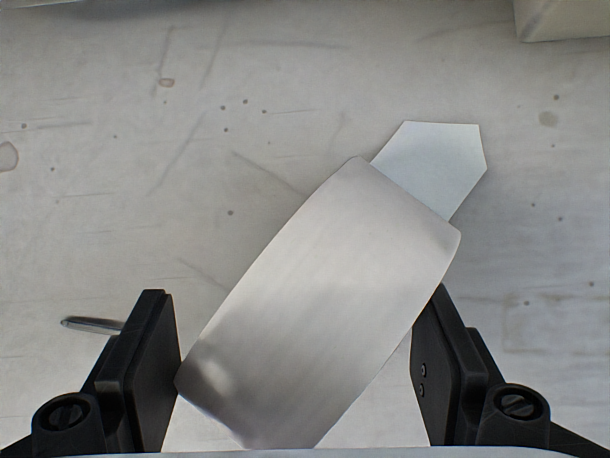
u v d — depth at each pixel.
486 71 0.219
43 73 0.230
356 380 0.120
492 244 0.212
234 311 0.124
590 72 0.216
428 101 0.219
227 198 0.221
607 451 0.097
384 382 0.210
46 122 0.228
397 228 0.134
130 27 0.230
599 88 0.215
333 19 0.224
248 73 0.225
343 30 0.224
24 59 0.232
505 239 0.212
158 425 0.126
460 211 0.214
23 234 0.225
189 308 0.218
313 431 0.123
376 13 0.224
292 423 0.125
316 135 0.221
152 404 0.122
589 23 0.195
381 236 0.131
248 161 0.221
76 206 0.224
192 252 0.220
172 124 0.225
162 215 0.222
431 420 0.127
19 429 0.218
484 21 0.220
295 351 0.122
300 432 0.125
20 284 0.223
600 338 0.207
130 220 0.222
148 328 0.125
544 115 0.215
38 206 0.225
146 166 0.224
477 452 0.073
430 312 0.129
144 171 0.224
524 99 0.217
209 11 0.228
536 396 0.103
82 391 0.115
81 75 0.229
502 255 0.212
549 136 0.215
